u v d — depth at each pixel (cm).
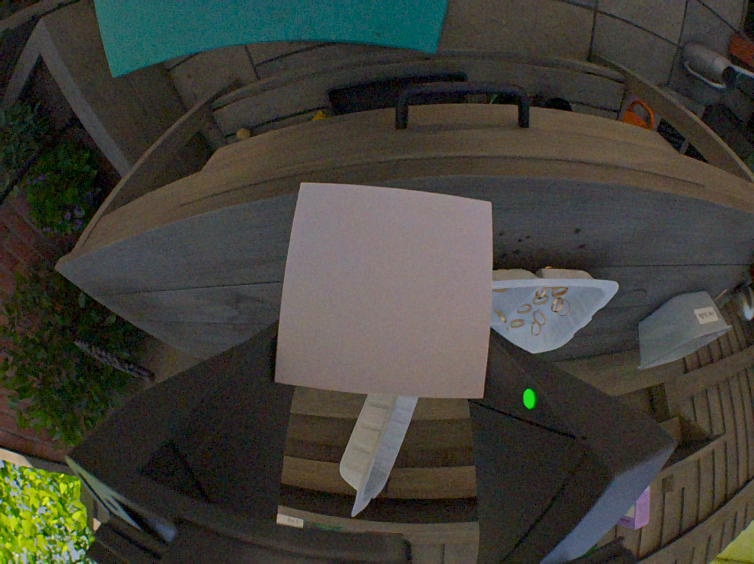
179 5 7.0
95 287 32.4
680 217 14.9
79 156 47.3
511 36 56.0
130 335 89.5
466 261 7.9
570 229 19.1
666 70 41.8
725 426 33.4
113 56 7.9
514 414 5.7
